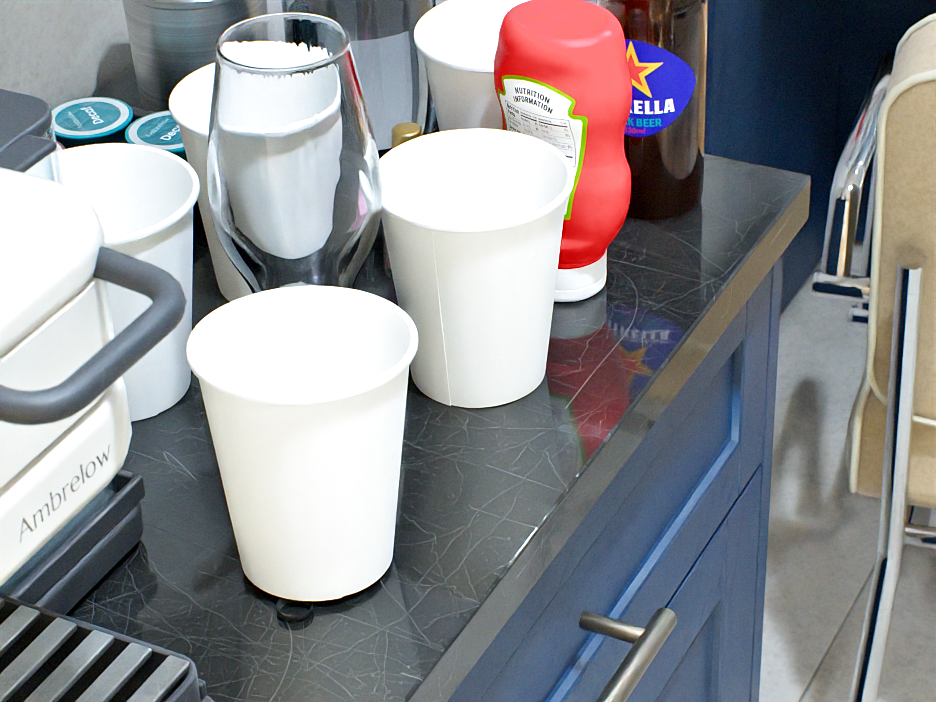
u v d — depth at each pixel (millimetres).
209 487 1027
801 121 2666
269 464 906
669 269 1178
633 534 1178
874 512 2456
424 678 913
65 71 1370
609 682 1066
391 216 1024
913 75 1551
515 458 1038
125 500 970
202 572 974
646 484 1178
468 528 995
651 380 1090
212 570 975
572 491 1021
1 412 670
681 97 1178
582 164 1099
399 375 910
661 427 1158
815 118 2717
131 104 1364
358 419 899
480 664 1000
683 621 1277
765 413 1334
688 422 1220
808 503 2473
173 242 1029
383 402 905
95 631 871
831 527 2436
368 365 968
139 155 1078
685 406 1187
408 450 1047
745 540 1358
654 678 1251
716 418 1267
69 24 1363
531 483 1021
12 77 1323
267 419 892
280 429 894
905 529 1858
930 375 1743
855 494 2484
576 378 1093
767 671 2241
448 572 969
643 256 1190
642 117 1181
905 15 2730
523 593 994
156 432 1066
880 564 1839
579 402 1076
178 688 842
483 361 1055
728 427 1292
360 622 942
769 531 2433
